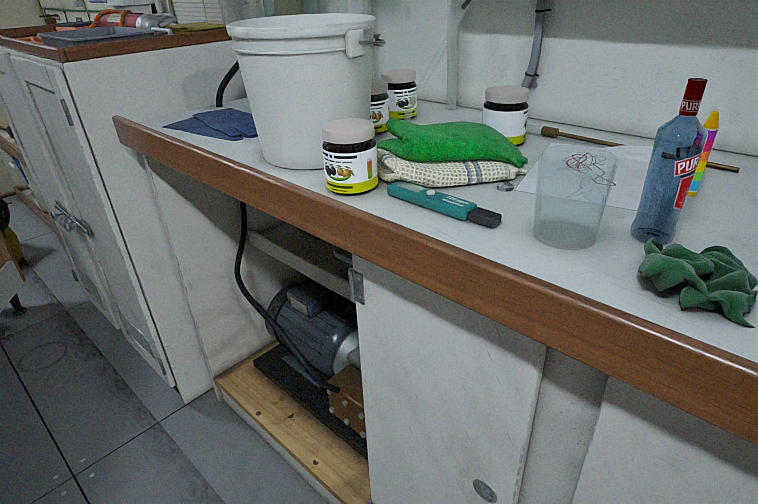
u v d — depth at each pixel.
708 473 0.388
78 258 1.525
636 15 0.697
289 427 1.147
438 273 0.455
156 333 1.210
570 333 0.377
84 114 0.930
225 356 1.306
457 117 0.900
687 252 0.405
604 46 0.742
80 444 1.246
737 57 0.637
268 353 1.338
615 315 0.347
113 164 0.999
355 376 1.053
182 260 1.113
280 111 0.640
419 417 0.660
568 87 0.805
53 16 2.247
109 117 0.964
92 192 1.032
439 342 0.562
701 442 0.381
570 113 0.820
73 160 1.060
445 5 0.901
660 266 0.377
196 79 1.068
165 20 1.153
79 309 1.763
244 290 1.090
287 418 1.171
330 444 1.102
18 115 1.277
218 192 1.124
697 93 0.405
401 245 0.476
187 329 1.269
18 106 1.232
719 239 0.476
